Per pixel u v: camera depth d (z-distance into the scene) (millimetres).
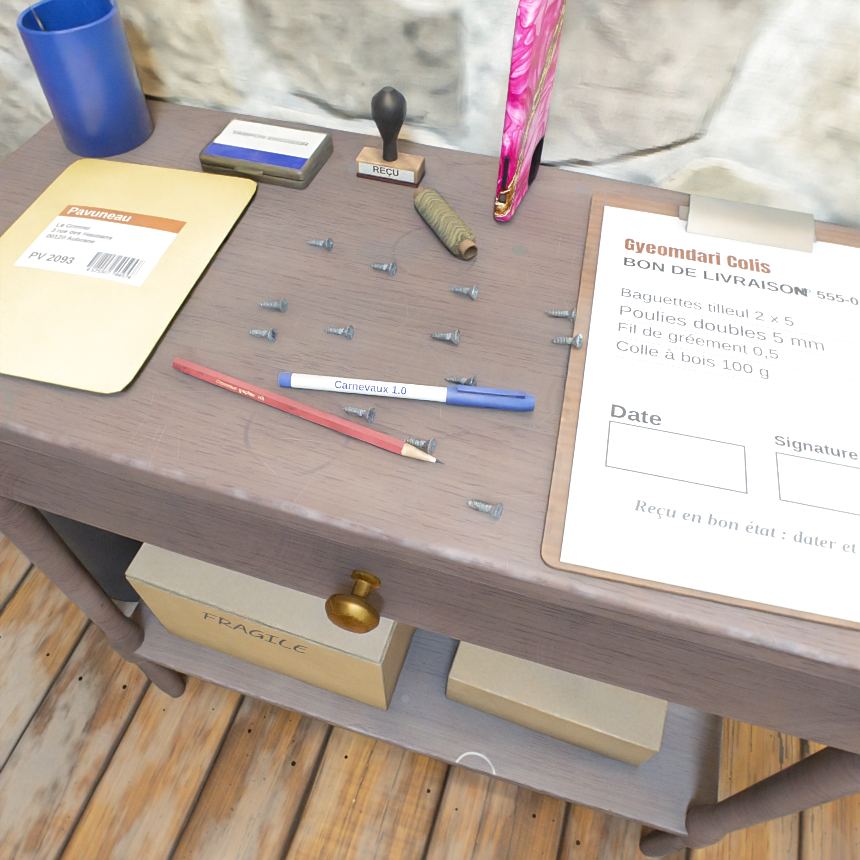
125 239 467
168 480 373
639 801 769
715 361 415
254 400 399
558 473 367
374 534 350
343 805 962
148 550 757
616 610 333
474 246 462
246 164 519
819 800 520
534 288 459
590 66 486
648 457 372
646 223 497
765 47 444
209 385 405
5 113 686
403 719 823
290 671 828
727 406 394
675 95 481
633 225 495
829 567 333
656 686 422
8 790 962
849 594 325
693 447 377
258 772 987
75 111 518
